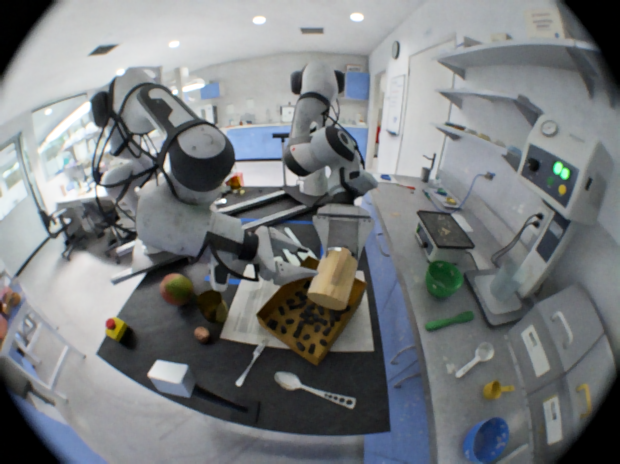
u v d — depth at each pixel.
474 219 0.906
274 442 0.701
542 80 0.287
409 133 1.921
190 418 0.739
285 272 0.333
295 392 0.373
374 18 1.512
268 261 0.330
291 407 0.342
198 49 2.287
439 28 0.877
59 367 0.461
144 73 0.258
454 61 0.760
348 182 0.469
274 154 4.504
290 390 0.377
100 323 1.112
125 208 1.593
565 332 0.174
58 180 1.636
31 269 1.268
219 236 0.286
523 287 0.436
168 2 0.709
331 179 0.504
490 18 0.369
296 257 0.759
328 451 0.658
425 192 1.127
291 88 0.640
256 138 4.298
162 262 0.664
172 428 0.644
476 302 0.491
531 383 0.199
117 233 1.846
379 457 0.426
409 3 0.975
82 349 0.831
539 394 0.151
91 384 0.632
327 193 0.543
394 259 0.707
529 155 0.290
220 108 4.391
